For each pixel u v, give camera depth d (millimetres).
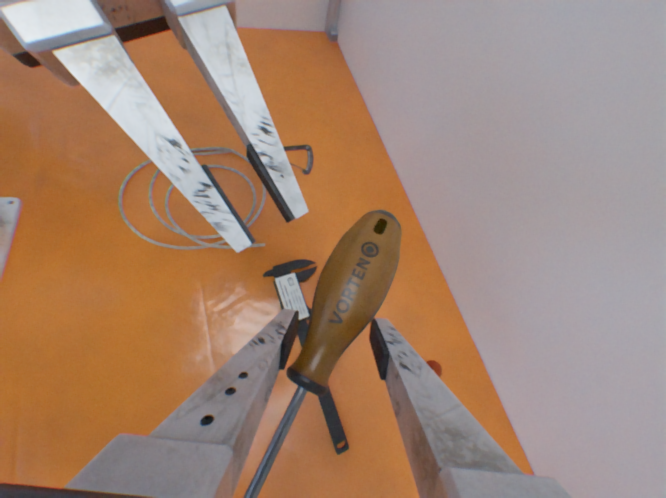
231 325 297
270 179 90
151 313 285
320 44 529
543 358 263
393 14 362
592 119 187
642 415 197
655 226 169
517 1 215
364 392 300
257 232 346
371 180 422
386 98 421
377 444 283
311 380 91
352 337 101
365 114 479
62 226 299
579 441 247
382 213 121
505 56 234
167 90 403
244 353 77
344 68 516
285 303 302
